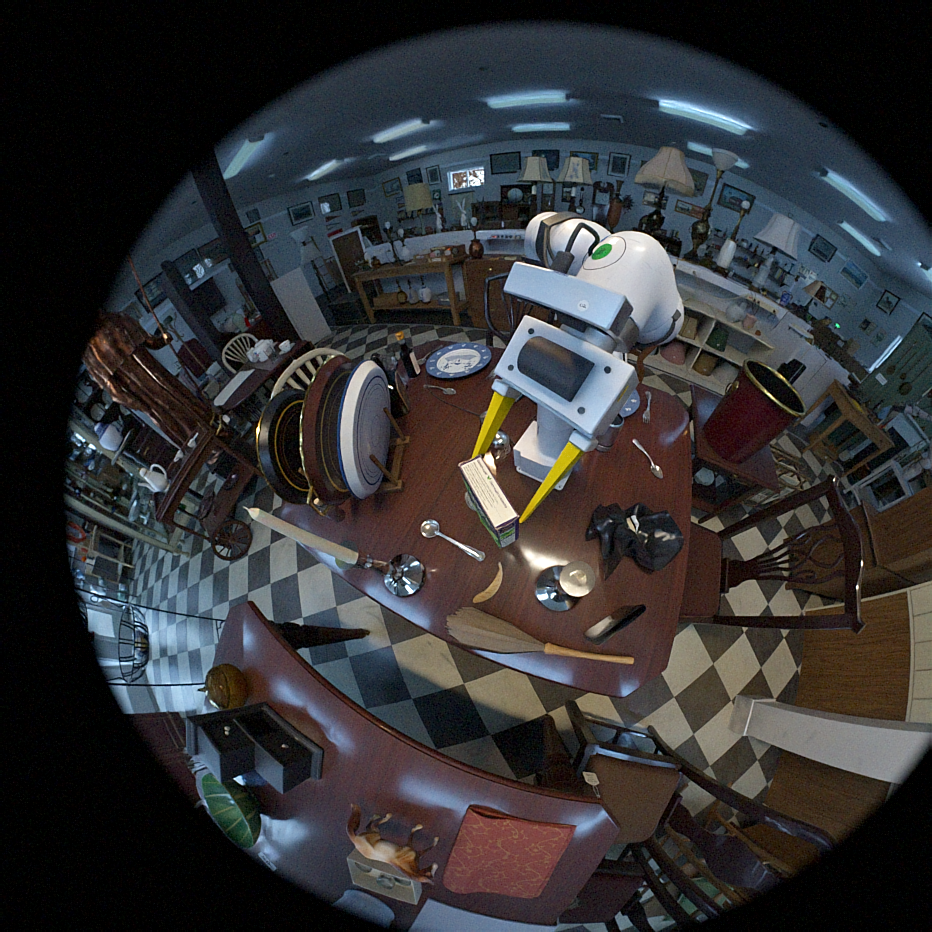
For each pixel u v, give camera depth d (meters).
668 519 0.506
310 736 0.251
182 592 0.752
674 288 0.156
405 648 0.983
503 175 3.274
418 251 1.930
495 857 0.149
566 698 0.911
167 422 0.534
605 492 0.604
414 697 0.861
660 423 0.736
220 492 0.990
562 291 0.124
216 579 0.921
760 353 1.621
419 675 0.923
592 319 0.122
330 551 0.257
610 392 0.177
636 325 0.167
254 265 0.810
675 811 0.306
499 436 0.576
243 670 0.280
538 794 0.260
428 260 1.767
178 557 0.880
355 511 0.547
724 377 1.975
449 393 0.762
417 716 0.811
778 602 1.098
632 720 0.840
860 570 0.281
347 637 0.793
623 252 0.131
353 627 0.995
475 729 0.810
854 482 1.615
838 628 0.280
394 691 0.861
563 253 0.119
